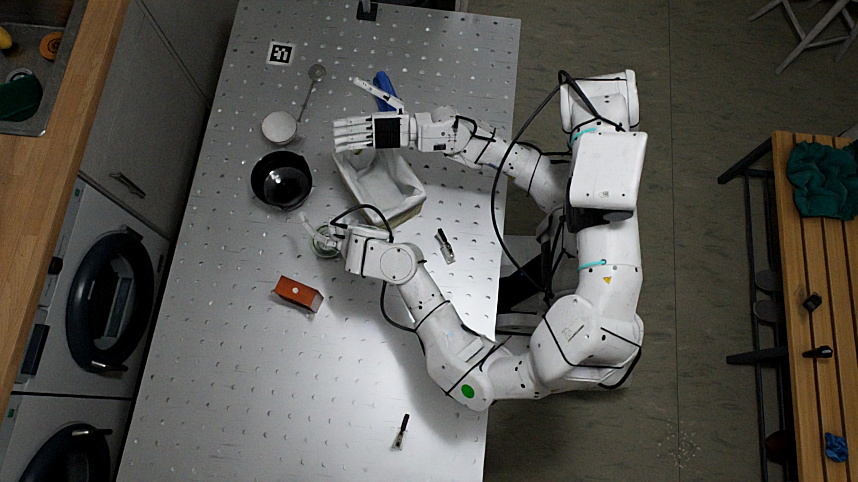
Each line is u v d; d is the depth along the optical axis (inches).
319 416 55.76
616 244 36.37
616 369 38.47
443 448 55.17
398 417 55.90
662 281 93.18
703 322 91.39
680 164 99.29
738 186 98.34
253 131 64.38
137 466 54.09
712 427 86.78
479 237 61.39
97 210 68.35
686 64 105.13
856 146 82.60
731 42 106.72
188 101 86.99
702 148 100.27
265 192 62.32
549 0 108.51
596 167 34.00
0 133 59.01
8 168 57.99
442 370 43.65
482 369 42.54
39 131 59.07
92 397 75.47
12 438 57.88
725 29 107.52
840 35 107.72
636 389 88.15
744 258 94.63
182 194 88.28
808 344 73.71
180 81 83.71
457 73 67.13
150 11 73.47
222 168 63.01
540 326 38.34
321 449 54.90
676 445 85.92
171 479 53.84
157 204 80.68
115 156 69.00
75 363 67.70
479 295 59.57
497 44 68.40
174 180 85.11
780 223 79.05
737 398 88.10
